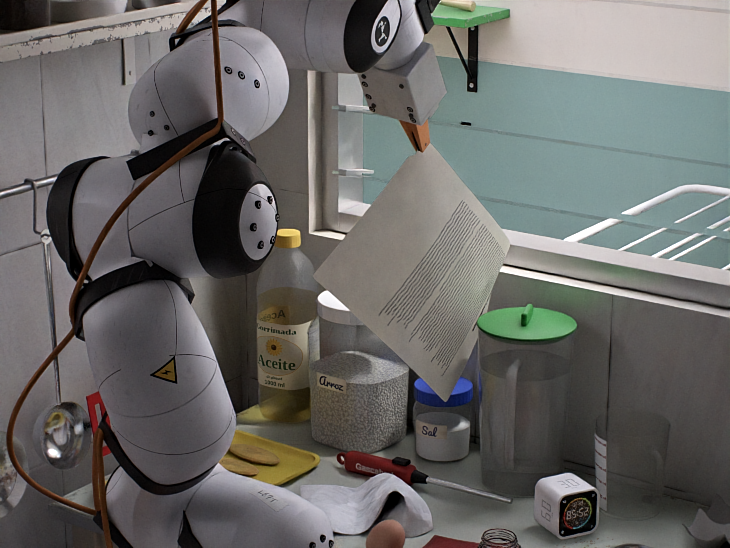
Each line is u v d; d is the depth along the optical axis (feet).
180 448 5.221
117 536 5.669
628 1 11.686
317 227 8.243
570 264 7.522
